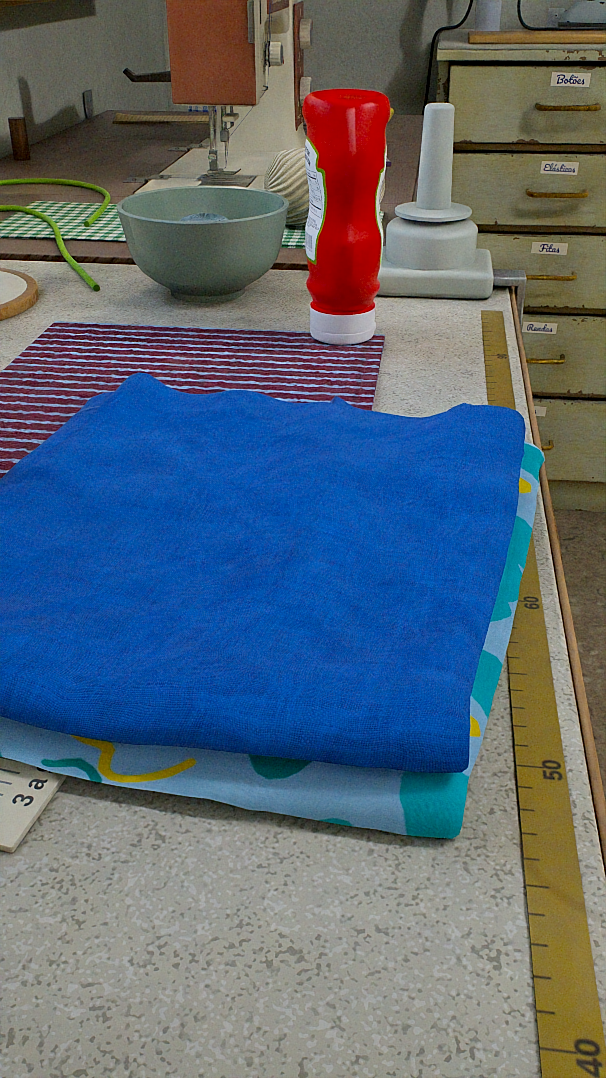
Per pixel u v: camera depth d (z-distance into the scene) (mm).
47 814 317
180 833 310
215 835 309
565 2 1956
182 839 308
